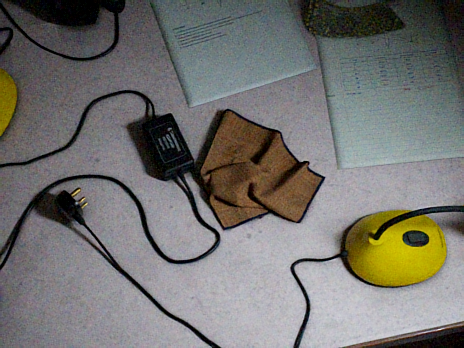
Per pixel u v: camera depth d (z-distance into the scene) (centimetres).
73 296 132.9
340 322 131.6
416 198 139.2
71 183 139.8
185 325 131.3
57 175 140.3
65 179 139.6
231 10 152.2
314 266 134.9
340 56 148.9
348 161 141.5
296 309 132.3
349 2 152.9
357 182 140.2
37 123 143.8
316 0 148.1
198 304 132.5
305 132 143.5
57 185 139.7
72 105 145.1
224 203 138.3
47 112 144.5
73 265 134.7
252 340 130.5
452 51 149.3
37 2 146.2
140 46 149.4
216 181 137.3
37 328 131.0
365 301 132.9
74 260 135.0
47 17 151.4
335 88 146.5
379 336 130.9
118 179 140.1
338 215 138.1
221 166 140.9
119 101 145.4
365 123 144.1
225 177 137.7
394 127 143.9
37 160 141.3
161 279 133.9
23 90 146.1
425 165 141.4
